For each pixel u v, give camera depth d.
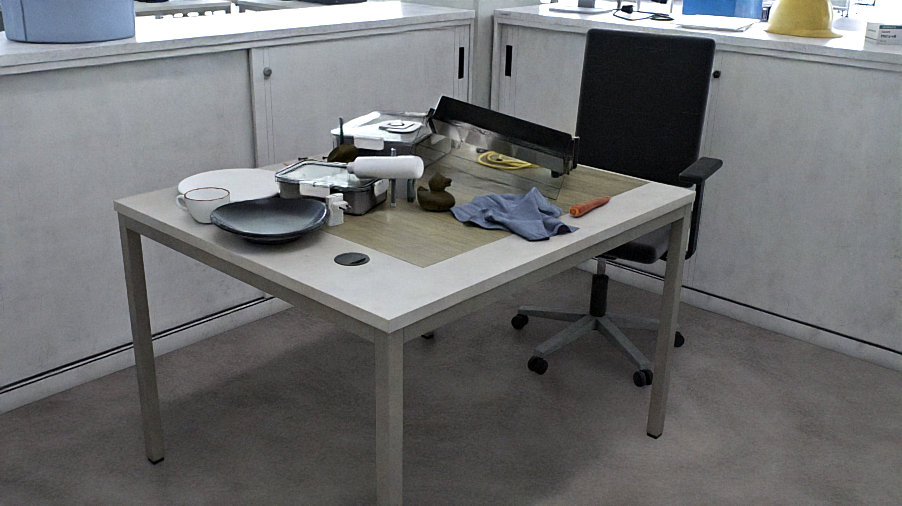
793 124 2.936
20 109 2.397
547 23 3.484
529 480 2.306
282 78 2.981
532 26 3.536
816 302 3.039
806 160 2.937
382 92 3.337
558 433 2.517
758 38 2.933
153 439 2.308
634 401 2.692
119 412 2.573
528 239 1.887
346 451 2.412
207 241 1.847
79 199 2.588
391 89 3.368
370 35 3.219
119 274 2.748
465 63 3.639
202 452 2.393
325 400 2.660
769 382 2.820
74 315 2.672
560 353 2.976
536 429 2.534
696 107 2.816
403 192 2.142
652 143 2.911
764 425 2.580
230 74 2.854
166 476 2.289
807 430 2.559
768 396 2.737
